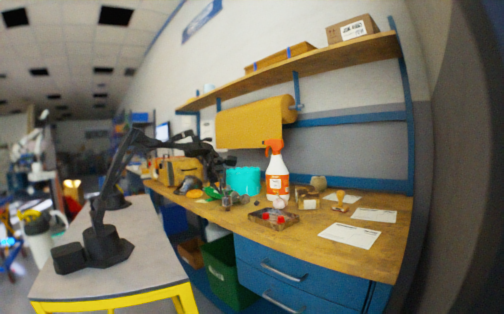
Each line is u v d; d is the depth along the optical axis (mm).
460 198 192
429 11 222
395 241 384
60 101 4743
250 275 626
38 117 5571
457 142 227
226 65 1552
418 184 681
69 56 2512
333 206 666
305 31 1009
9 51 1196
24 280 681
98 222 445
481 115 112
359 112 862
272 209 691
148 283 377
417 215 681
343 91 907
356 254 372
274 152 839
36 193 3221
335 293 395
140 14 2162
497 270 51
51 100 4336
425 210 654
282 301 525
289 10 1061
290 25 1074
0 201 762
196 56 1913
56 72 2850
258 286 601
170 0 2034
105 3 1643
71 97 4749
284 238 496
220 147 1275
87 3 1470
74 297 247
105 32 2294
